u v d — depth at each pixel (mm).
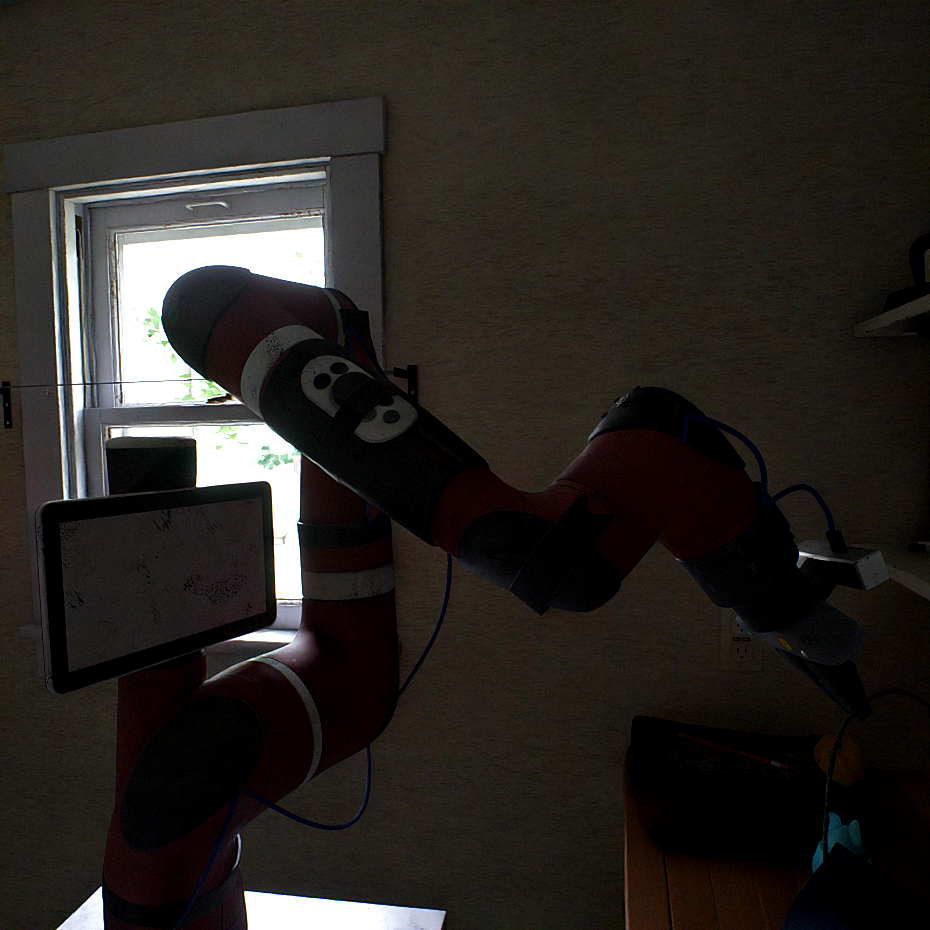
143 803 610
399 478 514
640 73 1208
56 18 1426
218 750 615
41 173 1431
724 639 1238
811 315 1180
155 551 661
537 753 1325
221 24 1355
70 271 1471
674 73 1197
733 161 1188
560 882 1333
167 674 667
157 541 663
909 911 828
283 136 1321
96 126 1423
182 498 686
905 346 1154
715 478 524
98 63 1413
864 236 1155
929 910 829
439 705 1358
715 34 1180
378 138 1285
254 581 768
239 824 649
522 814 1339
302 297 707
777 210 1179
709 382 1220
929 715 1184
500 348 1289
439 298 1305
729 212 1195
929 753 1187
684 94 1196
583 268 1250
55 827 1560
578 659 1298
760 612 555
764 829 963
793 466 1202
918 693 1185
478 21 1257
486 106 1264
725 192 1194
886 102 1135
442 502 502
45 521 572
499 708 1334
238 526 747
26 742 1560
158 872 623
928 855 948
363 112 1288
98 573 613
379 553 793
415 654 1361
